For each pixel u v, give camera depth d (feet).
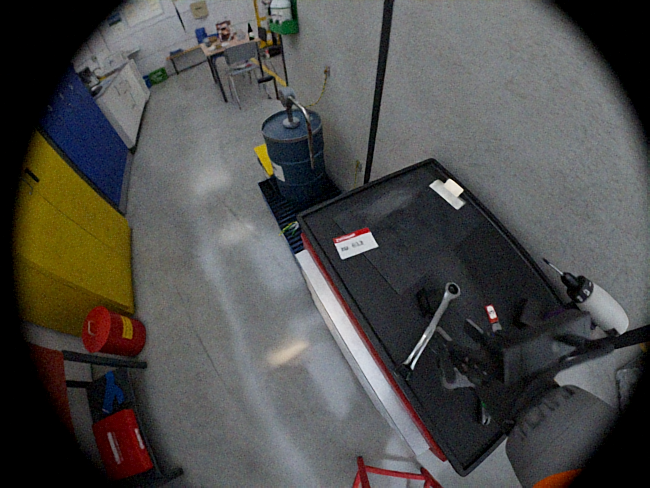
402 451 3.109
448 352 0.847
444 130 1.806
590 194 0.942
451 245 1.572
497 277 1.455
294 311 4.375
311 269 1.767
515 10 0.739
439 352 0.831
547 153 1.105
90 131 4.386
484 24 0.960
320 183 4.302
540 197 1.292
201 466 2.831
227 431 3.223
